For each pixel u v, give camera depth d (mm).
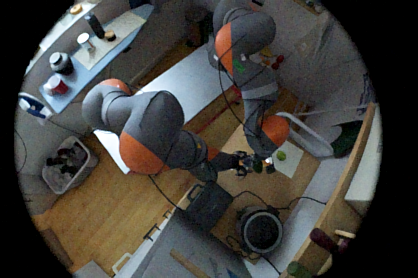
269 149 635
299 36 1350
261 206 959
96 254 1527
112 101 500
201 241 796
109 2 1047
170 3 1532
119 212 1636
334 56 1255
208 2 1682
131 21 1095
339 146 840
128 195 1677
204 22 1669
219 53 563
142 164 378
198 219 854
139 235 1588
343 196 401
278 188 984
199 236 848
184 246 602
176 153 470
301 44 964
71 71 981
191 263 487
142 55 1751
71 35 992
